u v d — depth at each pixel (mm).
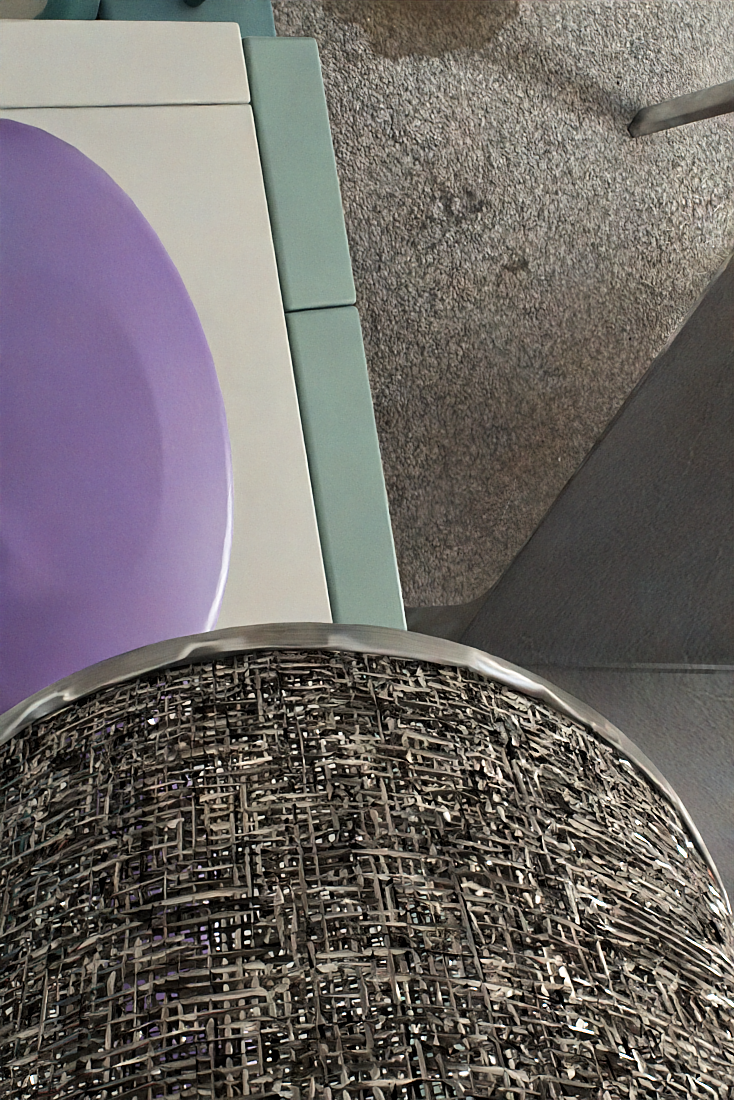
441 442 1412
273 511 330
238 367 326
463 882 92
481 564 1435
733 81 1470
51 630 265
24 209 264
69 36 306
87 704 114
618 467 1058
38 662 265
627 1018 86
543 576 1017
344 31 1362
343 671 113
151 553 276
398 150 1392
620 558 975
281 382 332
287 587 332
